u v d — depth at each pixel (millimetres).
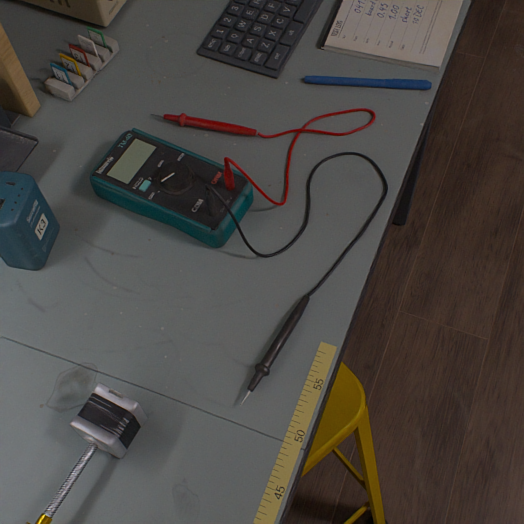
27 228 658
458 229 1625
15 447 614
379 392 1433
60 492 567
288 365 639
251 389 619
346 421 743
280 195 738
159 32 872
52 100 822
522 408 1405
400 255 1596
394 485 1339
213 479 591
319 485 1345
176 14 887
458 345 1478
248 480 589
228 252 705
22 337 667
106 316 674
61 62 852
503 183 1685
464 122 1787
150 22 882
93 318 674
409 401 1421
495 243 1601
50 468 603
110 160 730
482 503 1318
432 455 1365
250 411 619
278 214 726
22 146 744
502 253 1587
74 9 867
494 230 1619
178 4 896
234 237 714
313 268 690
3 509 588
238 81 825
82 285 693
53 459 606
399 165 751
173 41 863
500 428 1386
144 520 577
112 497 588
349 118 788
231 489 586
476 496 1324
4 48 732
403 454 1368
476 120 1788
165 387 634
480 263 1576
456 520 1305
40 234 684
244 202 706
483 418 1397
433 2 862
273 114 797
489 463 1353
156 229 723
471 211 1648
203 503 581
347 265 690
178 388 633
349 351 1481
